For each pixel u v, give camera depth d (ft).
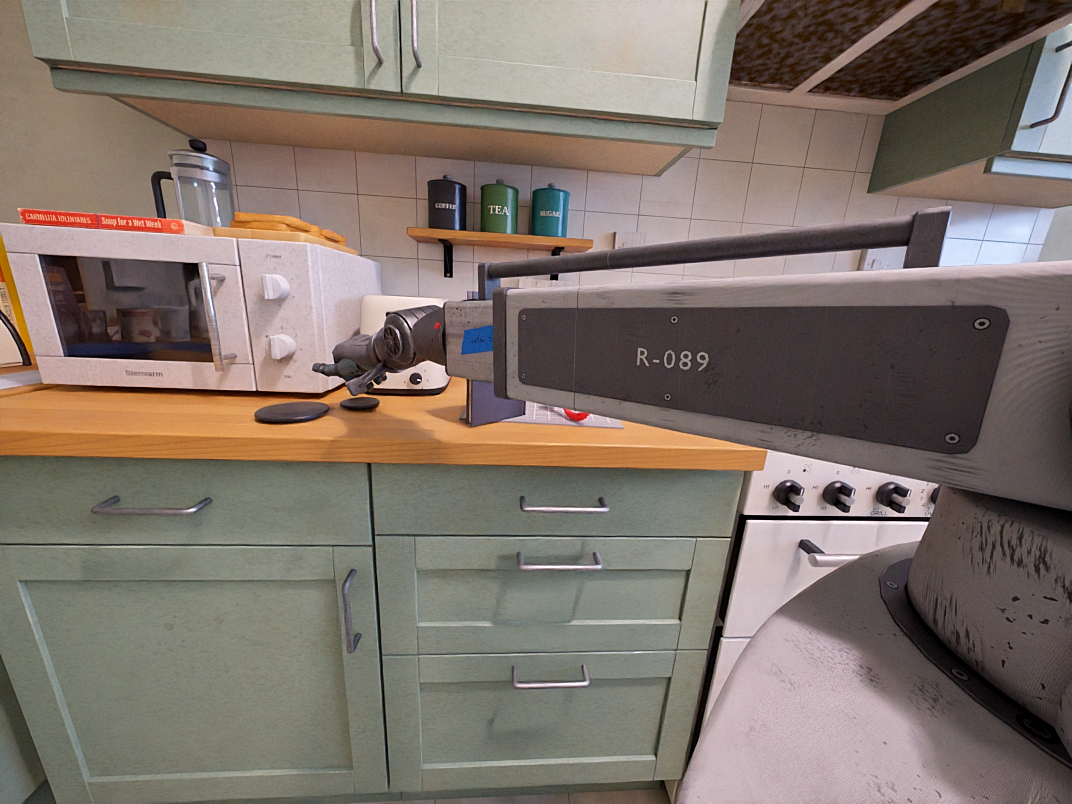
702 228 3.494
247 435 1.675
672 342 0.743
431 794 2.801
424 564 2.041
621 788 2.919
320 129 2.771
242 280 2.068
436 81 2.206
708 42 2.246
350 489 1.903
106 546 1.897
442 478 1.921
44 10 2.011
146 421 1.768
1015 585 0.497
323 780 2.387
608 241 3.469
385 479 1.902
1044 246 3.774
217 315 2.086
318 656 2.178
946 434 0.519
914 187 3.299
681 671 2.355
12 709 2.246
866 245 0.644
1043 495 0.475
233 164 3.123
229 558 1.956
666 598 2.237
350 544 1.982
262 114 2.580
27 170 3.060
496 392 1.094
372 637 2.138
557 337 0.924
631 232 3.398
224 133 2.941
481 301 1.137
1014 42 2.414
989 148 2.621
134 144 3.063
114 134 3.037
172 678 2.150
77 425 1.678
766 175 3.415
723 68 2.285
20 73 2.901
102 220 1.973
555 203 3.037
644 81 2.275
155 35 2.068
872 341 0.553
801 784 0.406
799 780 0.409
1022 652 0.487
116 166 3.093
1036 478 0.476
